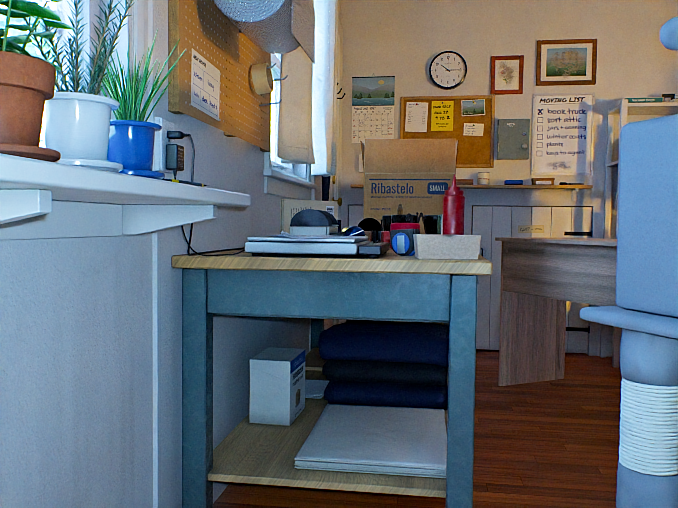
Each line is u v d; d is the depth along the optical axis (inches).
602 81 156.99
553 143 159.02
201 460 61.33
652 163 38.08
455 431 57.66
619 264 40.50
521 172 160.75
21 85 27.55
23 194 27.43
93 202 46.83
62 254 43.04
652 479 38.47
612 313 39.50
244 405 85.89
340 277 58.97
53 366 42.25
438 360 83.02
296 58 94.64
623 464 39.99
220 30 70.26
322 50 119.84
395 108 164.62
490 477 82.04
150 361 56.85
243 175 83.52
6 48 28.97
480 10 160.46
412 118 163.63
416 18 162.84
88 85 34.75
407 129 163.94
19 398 38.81
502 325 128.17
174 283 61.82
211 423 62.89
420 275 57.89
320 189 144.79
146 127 40.96
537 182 156.61
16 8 29.19
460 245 58.82
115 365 50.55
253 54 83.09
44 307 41.15
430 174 112.72
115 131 40.35
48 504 41.98
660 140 37.53
